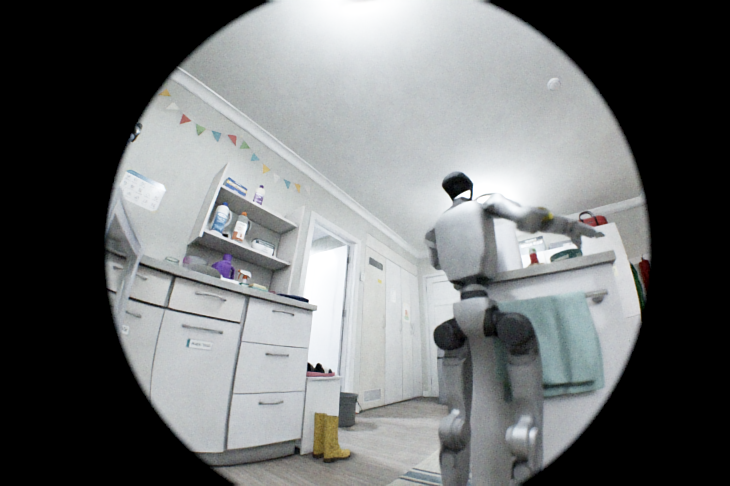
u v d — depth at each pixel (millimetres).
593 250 2708
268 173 2271
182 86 1639
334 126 2205
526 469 487
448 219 899
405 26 1426
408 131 2242
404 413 2526
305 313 1528
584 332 658
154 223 1389
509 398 742
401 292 3961
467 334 741
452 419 697
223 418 976
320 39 1508
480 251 769
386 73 1743
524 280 887
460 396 737
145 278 859
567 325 687
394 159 2575
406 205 3338
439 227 923
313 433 1364
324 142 2380
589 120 1922
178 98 1613
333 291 3080
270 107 2004
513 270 906
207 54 1499
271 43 1508
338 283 3081
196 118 1740
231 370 1073
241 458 1024
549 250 3154
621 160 2280
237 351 1138
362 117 2114
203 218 1491
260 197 1866
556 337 701
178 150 1590
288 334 1390
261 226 2090
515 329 638
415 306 4278
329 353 2747
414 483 962
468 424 694
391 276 3805
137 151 1325
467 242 811
